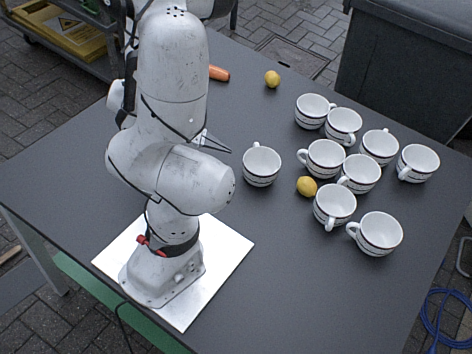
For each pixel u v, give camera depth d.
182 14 0.582
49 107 2.407
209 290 1.015
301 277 1.072
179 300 0.994
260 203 1.197
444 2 1.438
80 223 1.105
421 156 1.316
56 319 1.712
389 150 1.330
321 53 2.968
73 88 2.518
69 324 1.706
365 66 1.724
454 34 1.433
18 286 1.776
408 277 1.102
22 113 2.360
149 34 0.575
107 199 1.157
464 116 1.635
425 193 1.277
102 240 1.081
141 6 0.585
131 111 0.891
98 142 1.275
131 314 1.515
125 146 0.741
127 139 0.739
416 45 1.547
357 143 1.378
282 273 1.073
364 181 1.275
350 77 1.809
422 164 1.324
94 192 1.167
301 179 1.205
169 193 0.757
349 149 1.358
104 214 1.128
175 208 0.786
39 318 1.709
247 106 1.435
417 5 1.449
